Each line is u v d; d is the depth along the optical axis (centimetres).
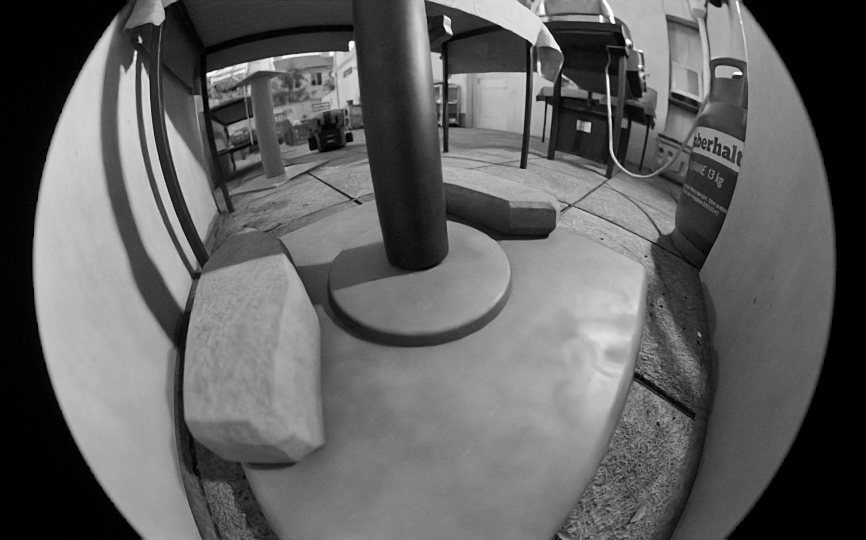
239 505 6.9
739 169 14.2
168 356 15.7
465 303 18.9
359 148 173.7
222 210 72.7
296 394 9.4
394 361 16.0
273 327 11.1
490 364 15.6
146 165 16.7
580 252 27.3
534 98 274.5
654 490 6.6
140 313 12.3
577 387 13.1
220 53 34.9
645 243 42.4
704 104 22.6
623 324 17.0
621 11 96.0
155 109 12.1
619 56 58.2
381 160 17.0
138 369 8.4
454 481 9.0
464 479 9.0
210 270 16.4
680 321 22.4
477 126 408.7
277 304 12.6
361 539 5.5
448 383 14.5
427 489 8.6
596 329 17.1
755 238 9.7
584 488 7.3
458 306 18.7
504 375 14.7
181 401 12.9
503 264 23.4
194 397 6.3
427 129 16.4
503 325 18.5
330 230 33.6
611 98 142.2
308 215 57.7
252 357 9.2
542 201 28.6
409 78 13.7
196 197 45.2
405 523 6.7
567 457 9.1
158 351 13.8
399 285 20.3
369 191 69.4
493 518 6.8
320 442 9.5
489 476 9.1
